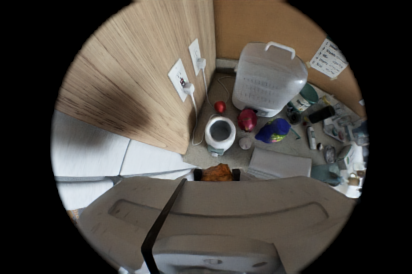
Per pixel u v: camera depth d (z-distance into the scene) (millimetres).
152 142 210
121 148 151
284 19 180
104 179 129
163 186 73
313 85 382
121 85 103
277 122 320
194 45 231
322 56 221
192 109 390
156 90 176
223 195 63
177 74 214
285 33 232
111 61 75
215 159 429
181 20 141
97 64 60
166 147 276
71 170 65
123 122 127
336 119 409
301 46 246
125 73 102
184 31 170
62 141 52
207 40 301
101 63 64
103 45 54
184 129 369
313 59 263
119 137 143
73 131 65
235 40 350
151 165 255
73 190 65
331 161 359
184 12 133
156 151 266
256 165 352
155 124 205
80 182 81
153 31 105
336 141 382
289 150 407
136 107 143
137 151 194
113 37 59
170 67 188
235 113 477
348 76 198
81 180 84
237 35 323
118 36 64
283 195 55
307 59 283
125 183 70
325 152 365
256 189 66
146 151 224
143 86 142
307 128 417
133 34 80
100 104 84
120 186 65
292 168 283
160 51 142
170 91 221
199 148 447
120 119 120
